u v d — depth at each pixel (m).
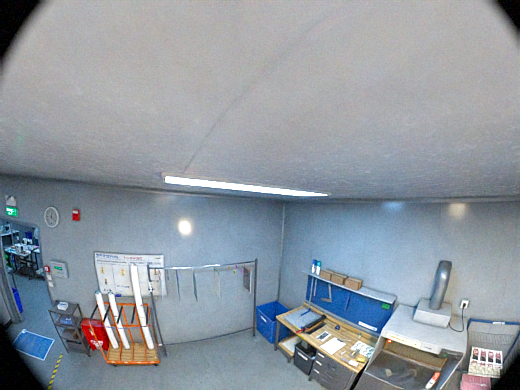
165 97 0.160
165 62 0.106
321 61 0.110
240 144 0.334
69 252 1.309
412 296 1.318
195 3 0.057
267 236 3.290
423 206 1.418
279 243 3.447
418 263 1.365
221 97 0.172
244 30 0.084
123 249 1.865
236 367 1.803
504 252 0.511
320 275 2.369
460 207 1.041
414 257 1.422
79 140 0.232
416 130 0.186
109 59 0.079
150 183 1.273
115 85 0.116
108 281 1.635
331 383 1.237
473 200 0.913
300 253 3.015
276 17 0.073
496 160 0.164
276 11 0.068
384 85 0.121
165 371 1.363
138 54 0.087
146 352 1.508
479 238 0.806
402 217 1.627
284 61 0.116
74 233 1.406
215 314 2.582
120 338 1.462
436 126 0.157
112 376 0.798
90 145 0.275
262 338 2.627
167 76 0.125
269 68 0.127
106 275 1.633
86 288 1.386
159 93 0.150
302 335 1.864
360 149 0.307
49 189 1.156
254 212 3.150
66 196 1.357
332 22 0.071
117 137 0.257
